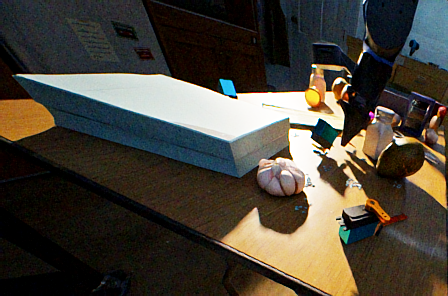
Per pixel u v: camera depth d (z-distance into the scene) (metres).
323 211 0.231
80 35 0.835
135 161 0.206
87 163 0.186
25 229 0.419
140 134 0.209
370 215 0.186
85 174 0.176
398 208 0.284
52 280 0.511
